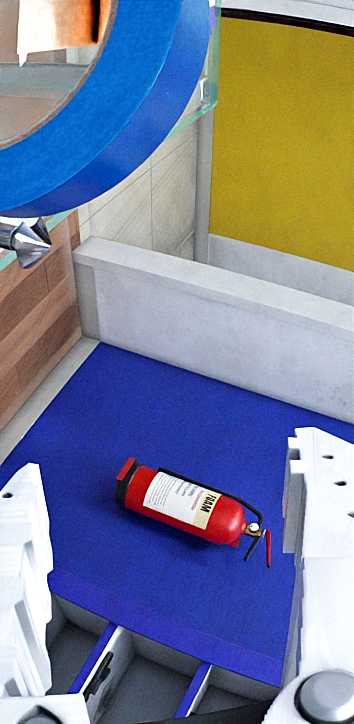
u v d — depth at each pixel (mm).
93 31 270
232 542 1670
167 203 2761
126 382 2169
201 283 1928
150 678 1338
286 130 2602
